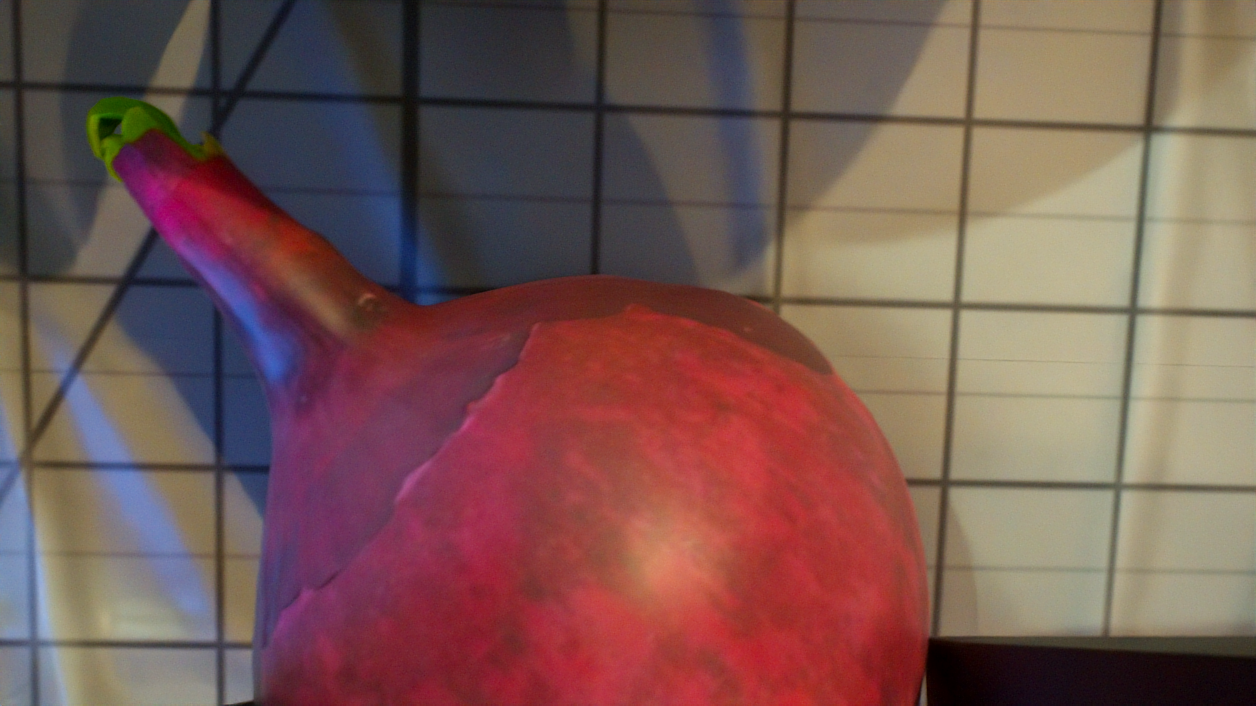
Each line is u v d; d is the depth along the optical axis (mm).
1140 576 163
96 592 155
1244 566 164
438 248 152
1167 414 161
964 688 105
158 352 152
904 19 152
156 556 155
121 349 152
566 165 152
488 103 151
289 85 149
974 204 156
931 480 160
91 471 153
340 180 151
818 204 155
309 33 148
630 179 153
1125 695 78
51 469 153
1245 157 157
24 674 156
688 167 153
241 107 149
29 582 155
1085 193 156
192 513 155
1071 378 159
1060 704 87
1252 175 157
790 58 152
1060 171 156
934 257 156
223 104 149
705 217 154
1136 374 160
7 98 147
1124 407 160
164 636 157
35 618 155
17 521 154
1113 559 163
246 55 148
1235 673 67
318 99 149
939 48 153
